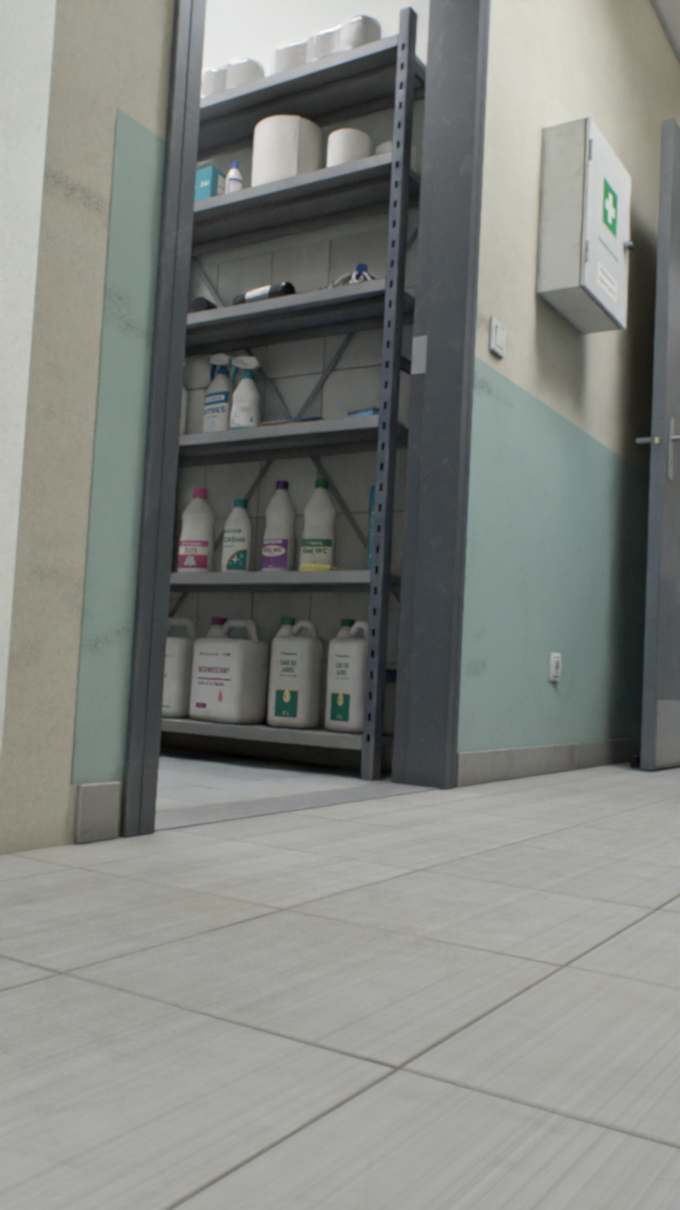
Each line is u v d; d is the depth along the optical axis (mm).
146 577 1483
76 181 1378
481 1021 746
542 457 2828
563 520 2974
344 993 797
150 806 1495
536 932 1025
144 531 1481
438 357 2407
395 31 2872
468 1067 656
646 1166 534
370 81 2731
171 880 1181
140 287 1482
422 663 2363
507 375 2619
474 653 2465
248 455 2984
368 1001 780
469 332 2397
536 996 813
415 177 2638
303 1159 521
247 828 1602
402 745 2388
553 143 2783
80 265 1386
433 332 2420
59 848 1347
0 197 1372
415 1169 517
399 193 2511
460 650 2374
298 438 2737
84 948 883
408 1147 541
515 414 2664
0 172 1376
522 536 2712
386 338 2496
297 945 930
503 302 2593
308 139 2786
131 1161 511
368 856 1407
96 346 1412
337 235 2920
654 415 3194
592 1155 543
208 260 3170
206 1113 570
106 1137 535
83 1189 481
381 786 2288
